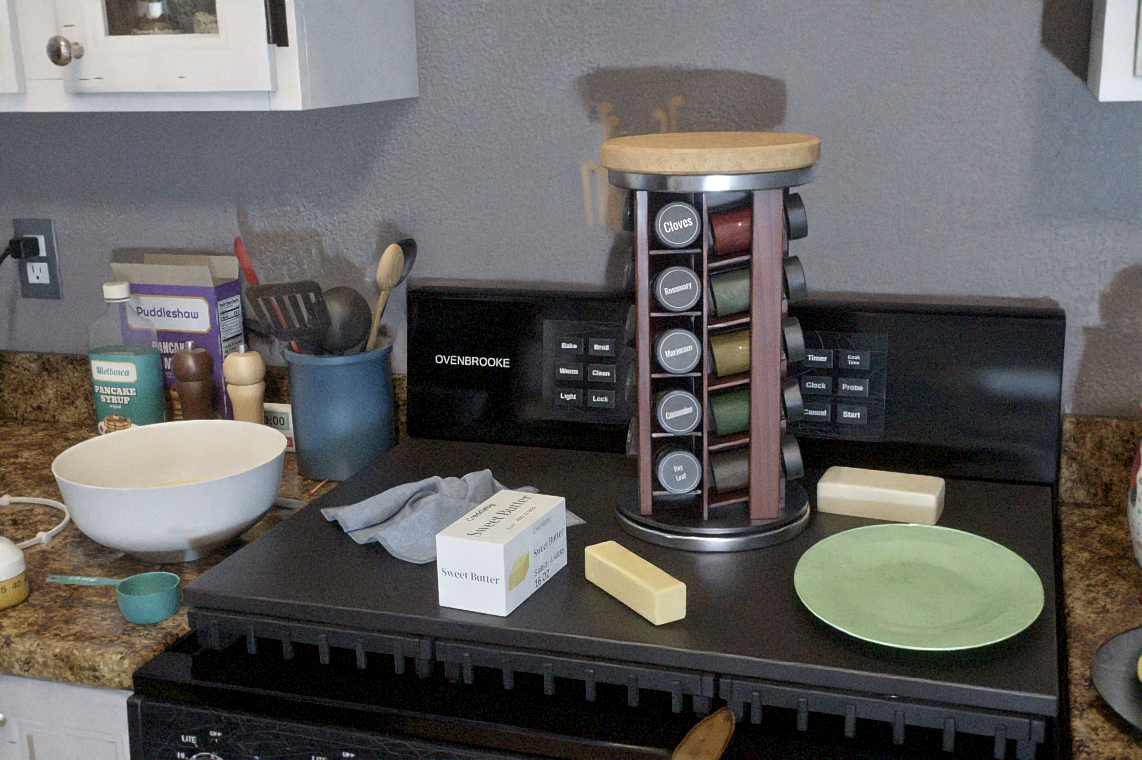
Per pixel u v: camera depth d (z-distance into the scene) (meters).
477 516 1.170
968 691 0.987
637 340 1.238
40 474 1.692
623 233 1.600
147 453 1.513
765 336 1.217
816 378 1.469
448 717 1.056
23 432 1.880
